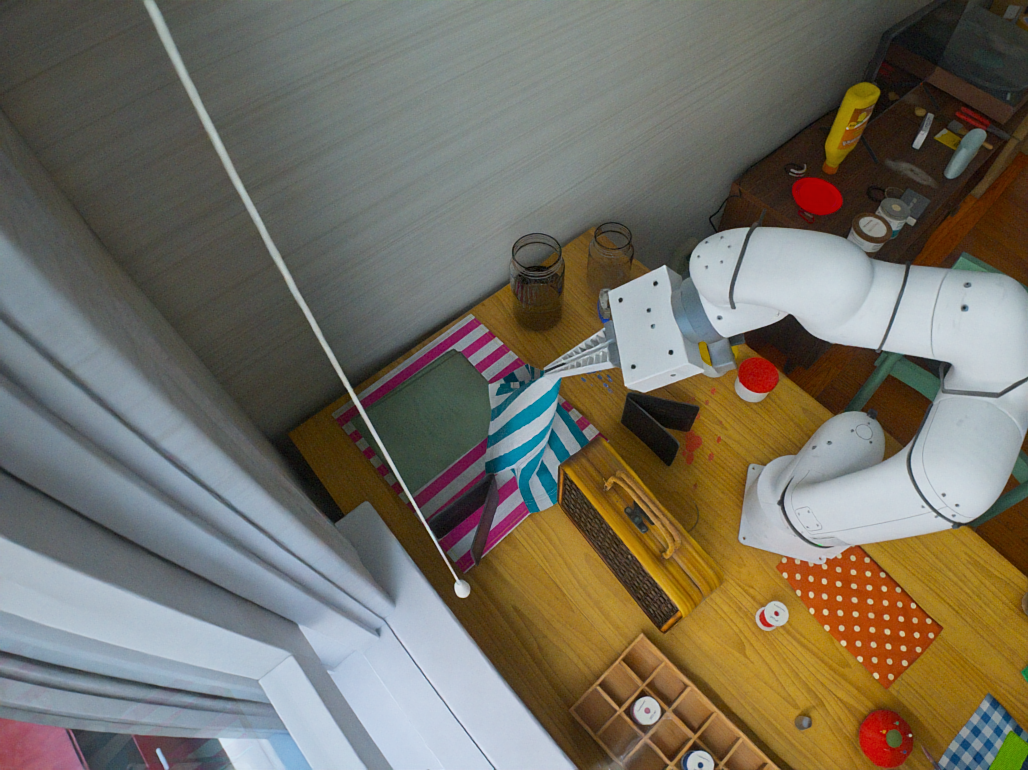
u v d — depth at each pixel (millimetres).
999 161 2178
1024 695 750
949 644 796
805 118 1732
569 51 907
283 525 437
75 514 270
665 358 668
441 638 722
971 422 468
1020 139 2076
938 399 514
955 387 505
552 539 894
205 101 593
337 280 890
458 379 1035
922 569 856
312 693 442
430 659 709
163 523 317
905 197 1517
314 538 485
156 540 321
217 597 386
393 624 731
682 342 660
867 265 511
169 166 610
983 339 453
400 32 696
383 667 704
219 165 650
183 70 162
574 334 1093
